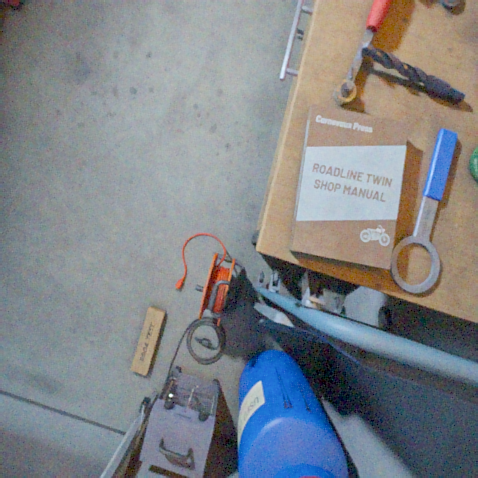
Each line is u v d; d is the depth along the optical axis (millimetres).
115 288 1287
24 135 1314
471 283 394
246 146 1312
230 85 1323
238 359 1276
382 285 394
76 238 1296
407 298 393
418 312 779
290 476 618
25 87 1322
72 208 1301
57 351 1277
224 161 1310
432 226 397
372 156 378
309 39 407
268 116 1318
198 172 1308
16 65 1326
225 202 1302
